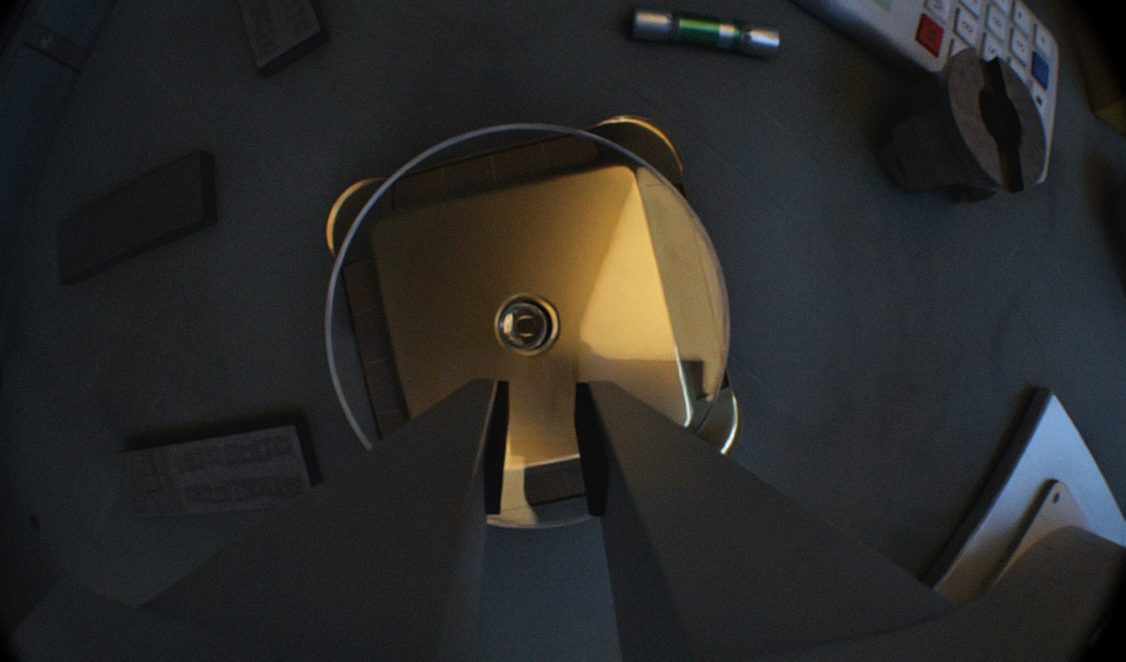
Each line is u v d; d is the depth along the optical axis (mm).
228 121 194
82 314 200
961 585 174
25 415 204
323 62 192
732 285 189
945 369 186
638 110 188
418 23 190
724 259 188
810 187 186
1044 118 167
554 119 189
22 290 202
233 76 194
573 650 194
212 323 197
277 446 186
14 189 184
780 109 186
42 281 201
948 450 186
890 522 188
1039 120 128
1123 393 180
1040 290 182
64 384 202
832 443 188
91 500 203
